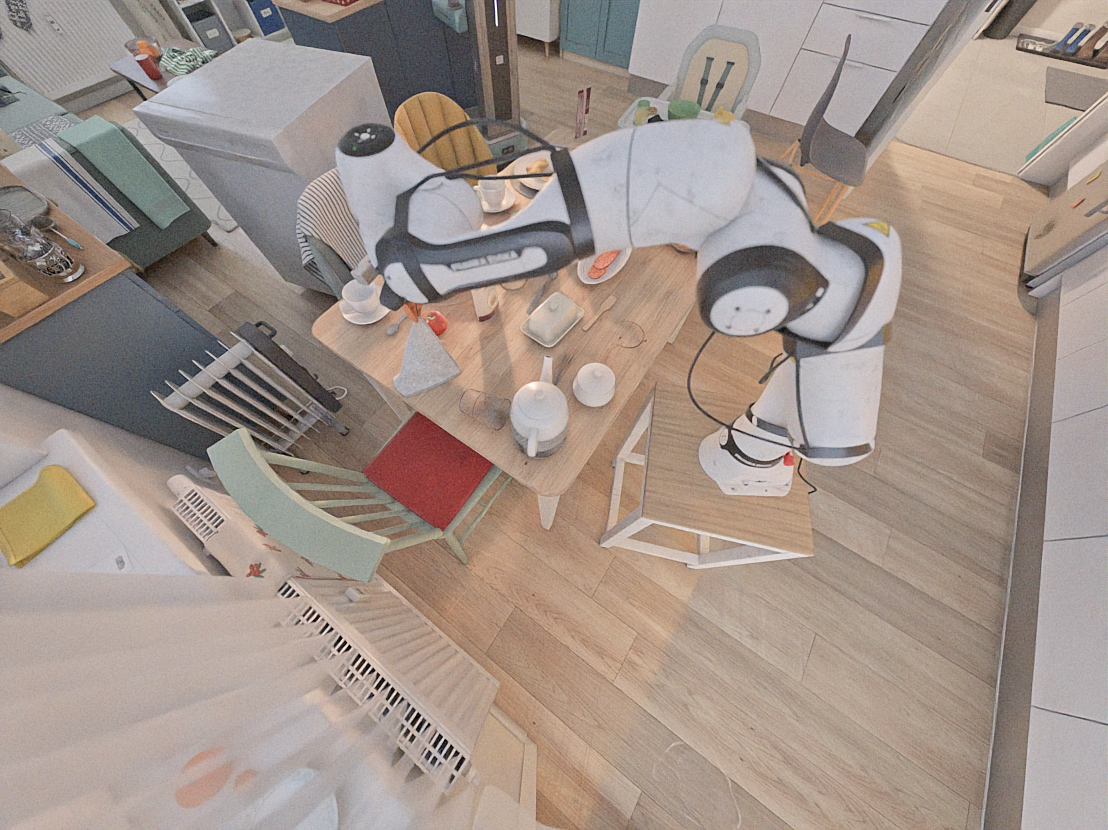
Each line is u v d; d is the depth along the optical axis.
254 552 0.792
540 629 1.299
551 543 1.430
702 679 1.231
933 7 1.896
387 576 1.379
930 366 1.796
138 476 0.940
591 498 1.509
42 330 0.885
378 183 0.416
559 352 0.924
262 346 1.146
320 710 0.564
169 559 0.660
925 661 1.250
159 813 0.509
